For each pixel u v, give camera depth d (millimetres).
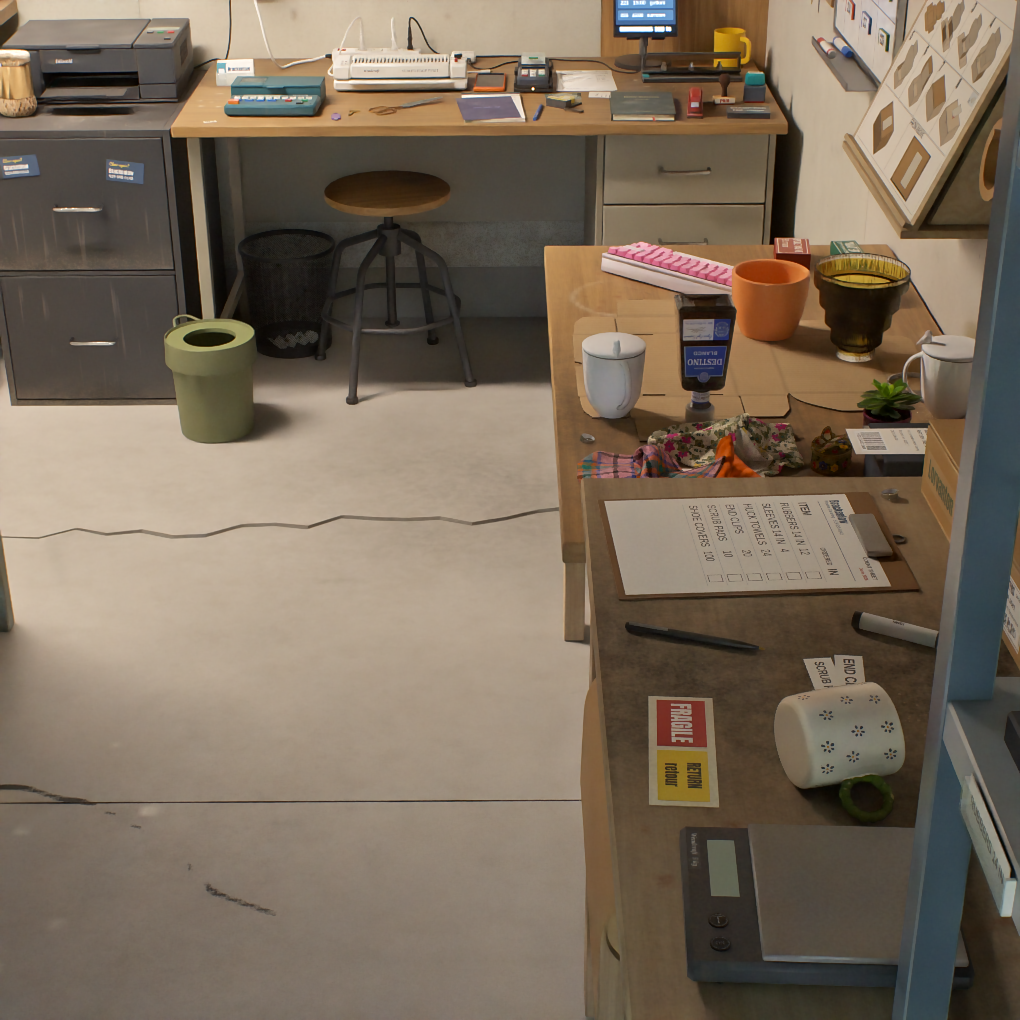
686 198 4180
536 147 4752
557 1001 2542
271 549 3780
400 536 3830
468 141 4744
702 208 4192
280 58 4683
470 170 4780
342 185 4455
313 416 4407
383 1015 2519
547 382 4595
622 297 2913
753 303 2688
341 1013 2523
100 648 3420
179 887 2775
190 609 3553
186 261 4364
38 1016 2521
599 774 1738
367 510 3942
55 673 3340
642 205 4191
